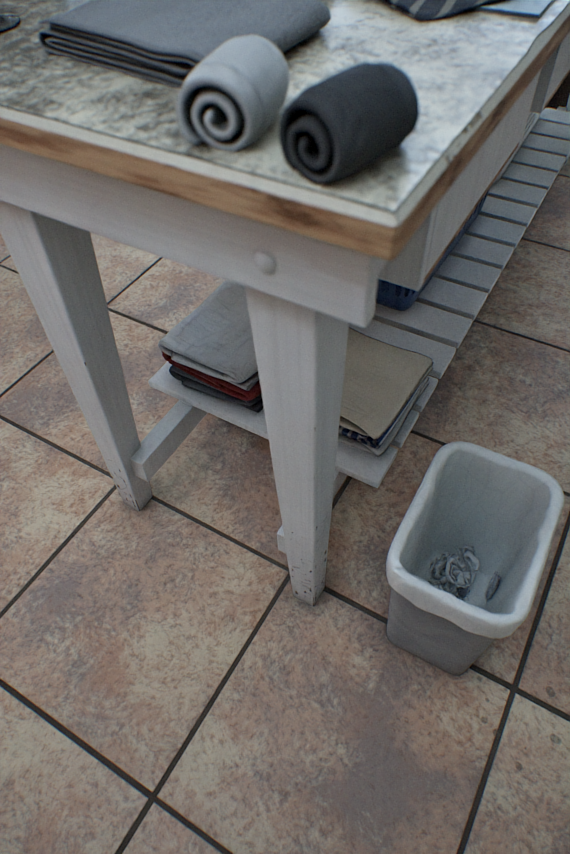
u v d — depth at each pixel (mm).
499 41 590
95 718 1023
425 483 934
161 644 1100
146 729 1009
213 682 1054
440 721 1001
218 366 1135
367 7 669
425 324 1336
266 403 730
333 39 609
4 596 1170
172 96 534
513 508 1011
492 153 818
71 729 1013
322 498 873
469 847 891
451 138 465
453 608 810
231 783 954
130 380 1536
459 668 1003
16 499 1314
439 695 1027
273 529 1244
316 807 929
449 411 1432
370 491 1296
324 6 603
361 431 1070
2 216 747
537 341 1578
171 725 1012
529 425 1397
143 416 1456
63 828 923
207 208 526
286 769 964
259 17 568
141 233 597
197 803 938
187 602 1150
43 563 1213
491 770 953
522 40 590
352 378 1136
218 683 1052
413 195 421
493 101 516
